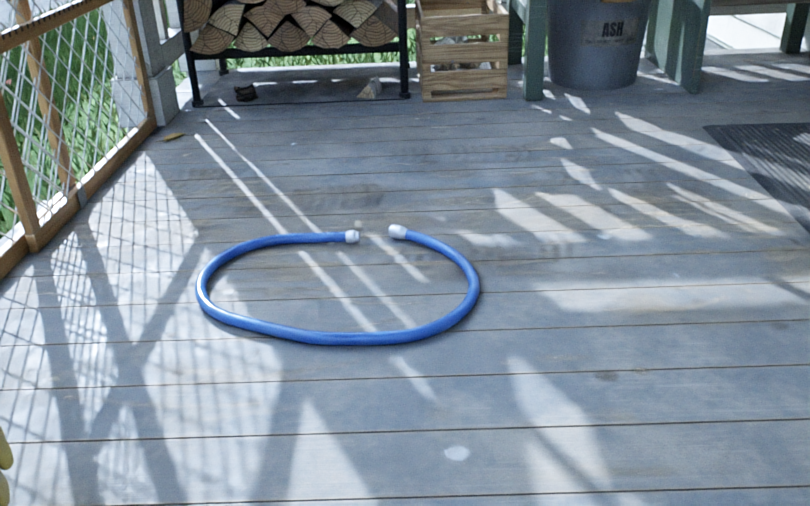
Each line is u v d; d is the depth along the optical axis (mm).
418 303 971
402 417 773
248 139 1588
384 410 784
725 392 788
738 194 1236
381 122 1655
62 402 818
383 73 2022
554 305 954
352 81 1960
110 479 711
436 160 1431
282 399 807
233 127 1666
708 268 1022
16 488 705
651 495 666
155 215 1255
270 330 907
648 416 759
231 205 1279
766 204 1197
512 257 1071
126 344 914
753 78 1850
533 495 672
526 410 775
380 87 1858
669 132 1521
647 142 1474
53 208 1216
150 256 1121
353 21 1719
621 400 783
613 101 1725
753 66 1949
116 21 1598
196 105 1814
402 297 986
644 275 1012
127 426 778
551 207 1220
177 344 909
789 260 1033
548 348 871
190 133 1640
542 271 1033
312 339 887
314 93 1872
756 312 921
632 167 1360
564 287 992
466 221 1186
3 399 826
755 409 762
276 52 1787
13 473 723
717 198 1225
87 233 1202
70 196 1259
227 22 1699
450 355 866
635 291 976
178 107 1786
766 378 806
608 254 1069
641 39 1789
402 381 827
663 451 714
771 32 2274
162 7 1808
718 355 846
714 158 1383
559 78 1851
